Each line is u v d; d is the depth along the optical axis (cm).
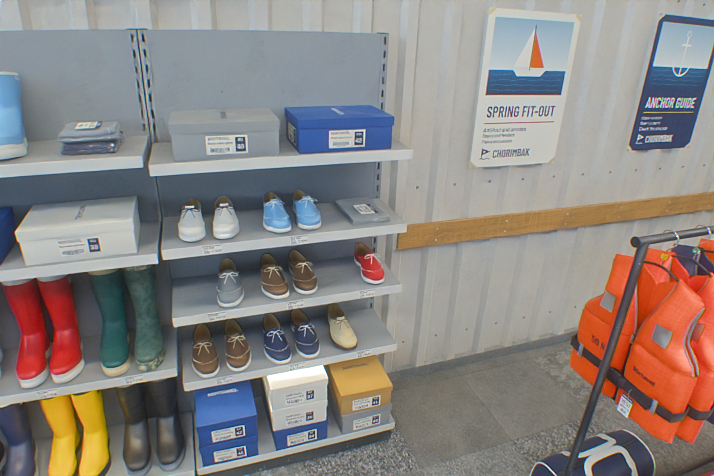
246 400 197.4
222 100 170.5
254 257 200.2
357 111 171.6
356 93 190.0
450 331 265.3
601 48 222.1
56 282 162.3
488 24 198.0
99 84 155.1
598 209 262.0
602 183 262.6
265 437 208.9
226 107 172.0
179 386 213.7
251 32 164.5
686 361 123.8
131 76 157.4
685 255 147.6
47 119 153.9
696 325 130.1
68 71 150.4
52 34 144.7
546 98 222.8
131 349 183.3
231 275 179.3
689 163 281.1
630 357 139.1
